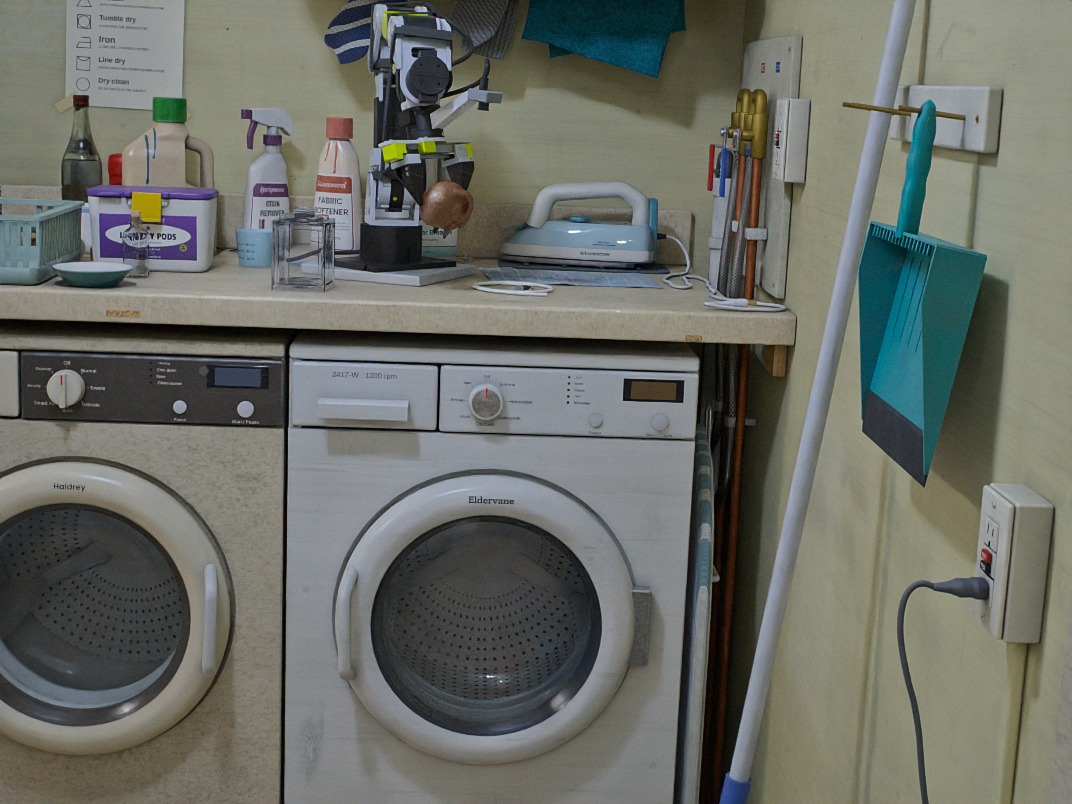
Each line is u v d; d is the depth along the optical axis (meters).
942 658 1.603
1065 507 1.290
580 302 2.408
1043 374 1.349
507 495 2.370
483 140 2.931
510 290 2.469
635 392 2.390
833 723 2.053
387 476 2.404
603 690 2.433
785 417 2.424
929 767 1.634
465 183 2.412
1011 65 1.453
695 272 2.869
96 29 2.862
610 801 2.517
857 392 1.986
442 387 2.378
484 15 2.742
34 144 2.899
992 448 1.473
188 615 2.394
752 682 1.855
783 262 2.442
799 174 2.328
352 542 2.420
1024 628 1.330
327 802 2.497
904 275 1.667
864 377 1.701
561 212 2.943
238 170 2.923
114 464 2.391
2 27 2.858
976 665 1.497
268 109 2.788
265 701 2.462
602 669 2.426
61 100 2.883
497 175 2.944
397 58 2.333
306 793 2.493
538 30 2.767
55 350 2.350
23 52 2.867
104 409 2.362
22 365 2.346
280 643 2.447
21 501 2.339
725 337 2.360
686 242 2.963
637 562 2.445
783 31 2.536
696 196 2.967
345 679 2.372
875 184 1.750
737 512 2.620
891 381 1.631
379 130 2.562
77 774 2.472
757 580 2.607
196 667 2.398
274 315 2.326
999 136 1.481
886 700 1.805
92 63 2.873
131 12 2.859
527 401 2.387
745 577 2.716
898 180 1.827
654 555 2.444
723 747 2.702
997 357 1.467
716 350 2.768
